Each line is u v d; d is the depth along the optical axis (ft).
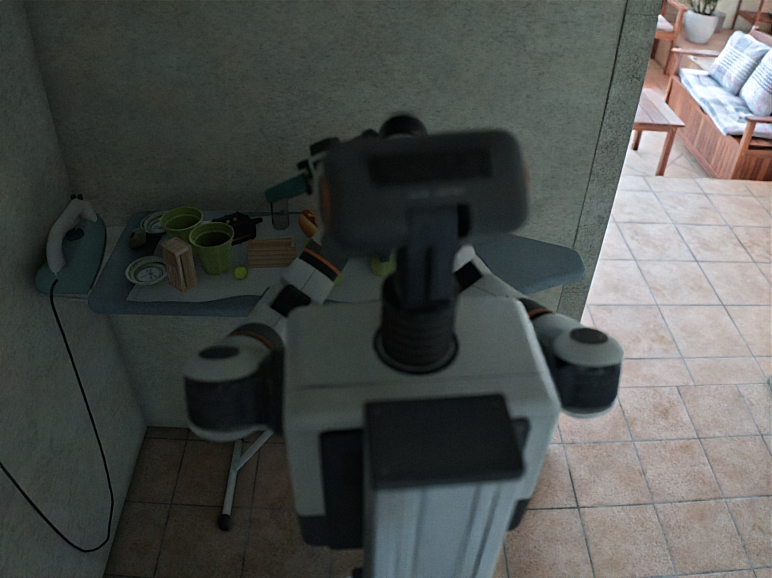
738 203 11.027
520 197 1.895
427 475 1.715
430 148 1.842
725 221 10.526
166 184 4.996
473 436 1.822
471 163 1.861
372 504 1.775
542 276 4.494
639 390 7.480
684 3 19.920
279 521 6.052
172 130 4.704
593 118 4.668
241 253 4.617
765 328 8.376
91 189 5.009
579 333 2.581
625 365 7.809
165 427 6.897
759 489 6.331
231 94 4.537
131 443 6.390
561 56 4.371
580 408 2.527
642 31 4.232
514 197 1.888
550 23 4.224
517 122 4.695
